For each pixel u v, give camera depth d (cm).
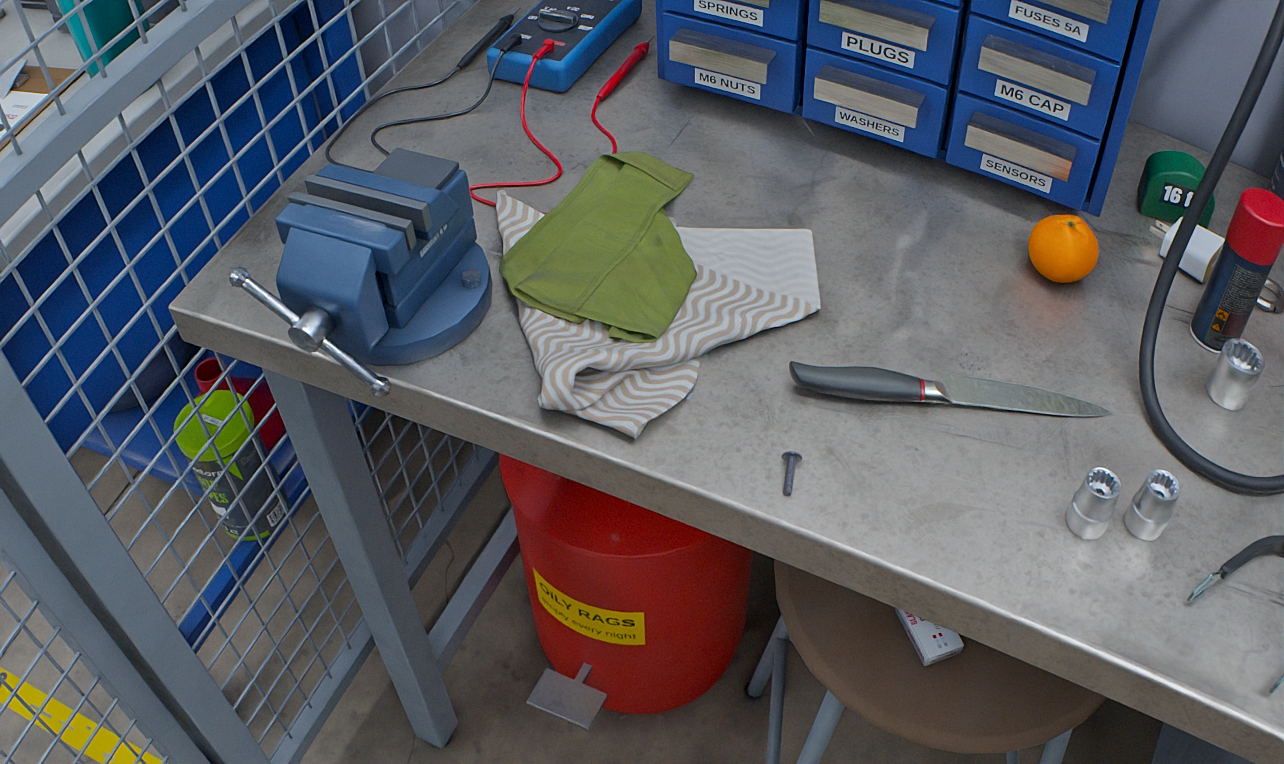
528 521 138.6
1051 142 86.9
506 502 192.2
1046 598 76.4
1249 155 96.5
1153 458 81.3
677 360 85.5
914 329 87.8
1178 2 87.2
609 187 95.6
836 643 107.3
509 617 182.3
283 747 159.9
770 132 99.7
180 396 182.7
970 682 104.7
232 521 164.0
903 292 89.6
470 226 89.3
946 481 81.0
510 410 85.8
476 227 95.4
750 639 178.4
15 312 112.6
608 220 93.9
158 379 180.2
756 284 90.4
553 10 105.4
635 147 99.4
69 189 101.6
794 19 89.6
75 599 107.0
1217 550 77.5
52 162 80.4
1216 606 75.4
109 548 106.2
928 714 103.6
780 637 152.2
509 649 179.8
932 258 91.4
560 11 104.6
